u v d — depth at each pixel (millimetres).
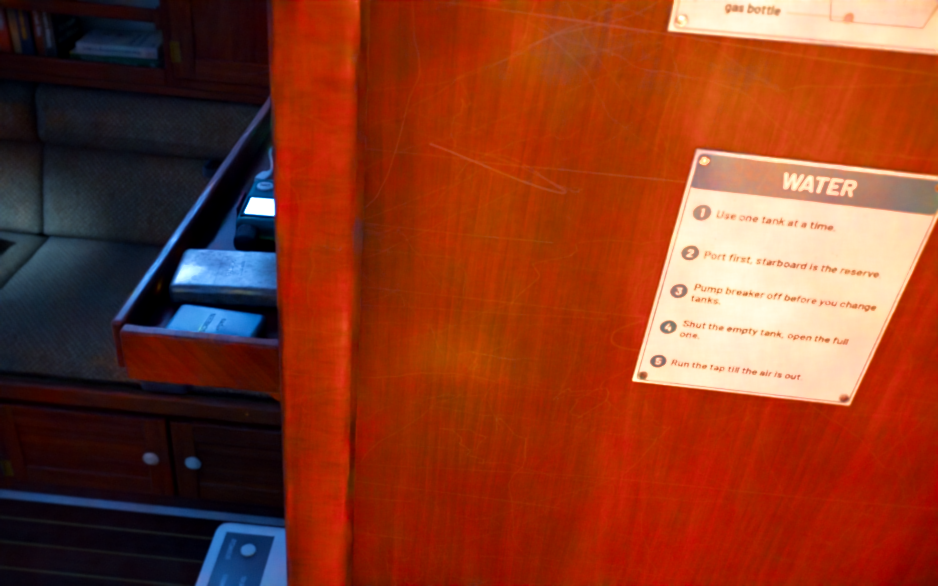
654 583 681
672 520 641
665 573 674
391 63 463
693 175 487
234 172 929
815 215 496
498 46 454
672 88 461
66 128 1930
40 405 1742
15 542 1782
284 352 498
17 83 1937
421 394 589
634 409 585
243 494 1835
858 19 435
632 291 533
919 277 515
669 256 516
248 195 868
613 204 501
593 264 524
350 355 501
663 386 572
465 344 563
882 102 459
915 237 499
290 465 548
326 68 403
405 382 584
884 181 482
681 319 541
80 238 2034
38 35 1914
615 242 515
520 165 491
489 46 455
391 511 654
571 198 501
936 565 650
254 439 1745
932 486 607
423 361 573
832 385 562
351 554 636
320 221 449
